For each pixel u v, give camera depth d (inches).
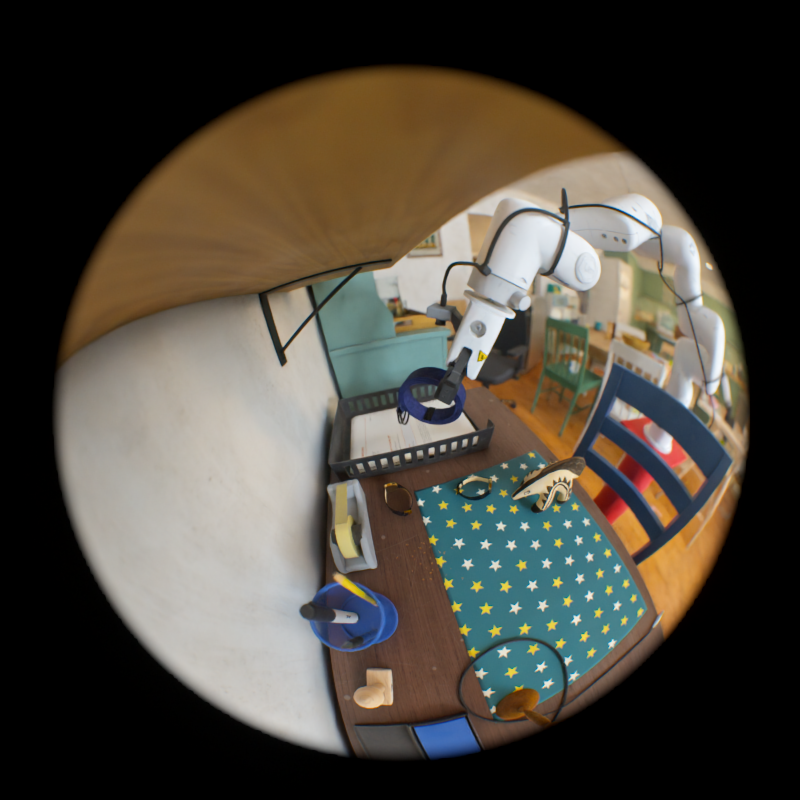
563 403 66.73
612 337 42.95
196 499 4.15
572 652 2.77
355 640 4.11
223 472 5.90
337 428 19.42
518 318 53.84
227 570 4.10
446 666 4.66
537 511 10.76
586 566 6.84
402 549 10.98
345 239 5.05
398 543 11.36
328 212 2.79
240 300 8.10
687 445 5.02
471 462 16.03
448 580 8.93
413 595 8.48
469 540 10.77
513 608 6.63
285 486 10.46
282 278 8.35
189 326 4.63
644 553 6.88
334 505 12.83
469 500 13.18
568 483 9.83
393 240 6.25
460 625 6.59
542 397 72.21
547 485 10.25
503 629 5.77
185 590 2.02
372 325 25.46
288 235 3.33
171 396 3.88
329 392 26.00
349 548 9.34
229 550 4.69
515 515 11.43
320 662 4.95
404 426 20.71
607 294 75.67
